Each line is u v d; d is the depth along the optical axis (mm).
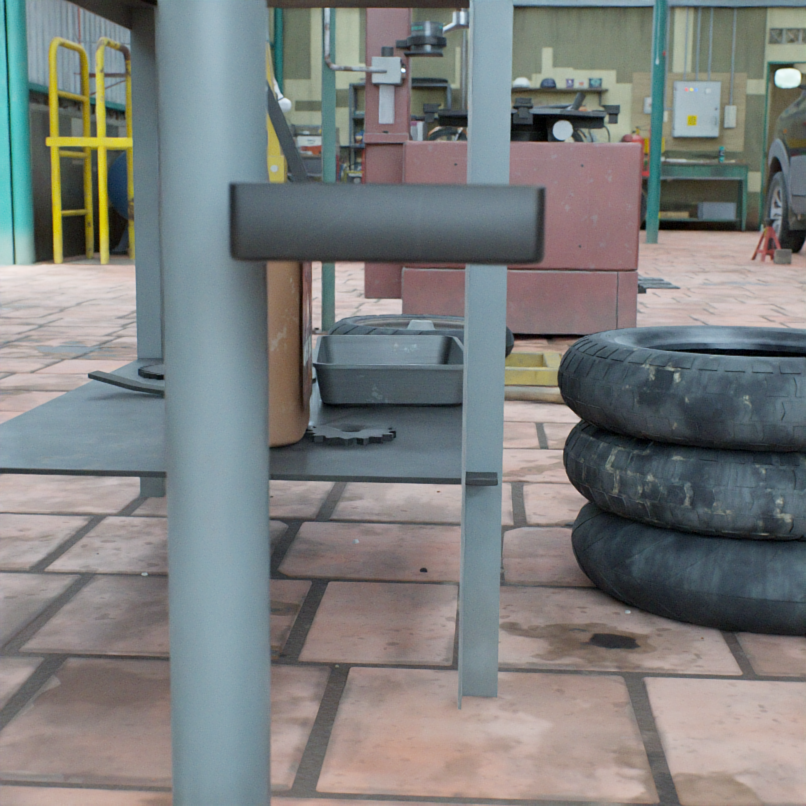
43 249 8135
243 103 568
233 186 493
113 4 1733
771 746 1081
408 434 1321
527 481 2070
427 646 1312
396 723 1119
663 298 5739
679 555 1355
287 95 16712
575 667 1258
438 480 1123
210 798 613
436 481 1123
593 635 1348
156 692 1181
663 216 16451
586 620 1395
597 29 16357
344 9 16503
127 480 2039
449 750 1067
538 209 487
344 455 1212
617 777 1022
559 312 4020
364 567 1584
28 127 7517
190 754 613
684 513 1341
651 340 1583
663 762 1053
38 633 1334
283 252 495
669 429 1327
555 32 16393
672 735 1100
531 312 4025
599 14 16327
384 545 1684
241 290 580
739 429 1292
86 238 8383
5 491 1958
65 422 1367
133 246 8371
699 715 1143
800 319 4831
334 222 492
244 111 569
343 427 1315
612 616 1409
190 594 600
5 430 1318
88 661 1257
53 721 1114
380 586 1507
